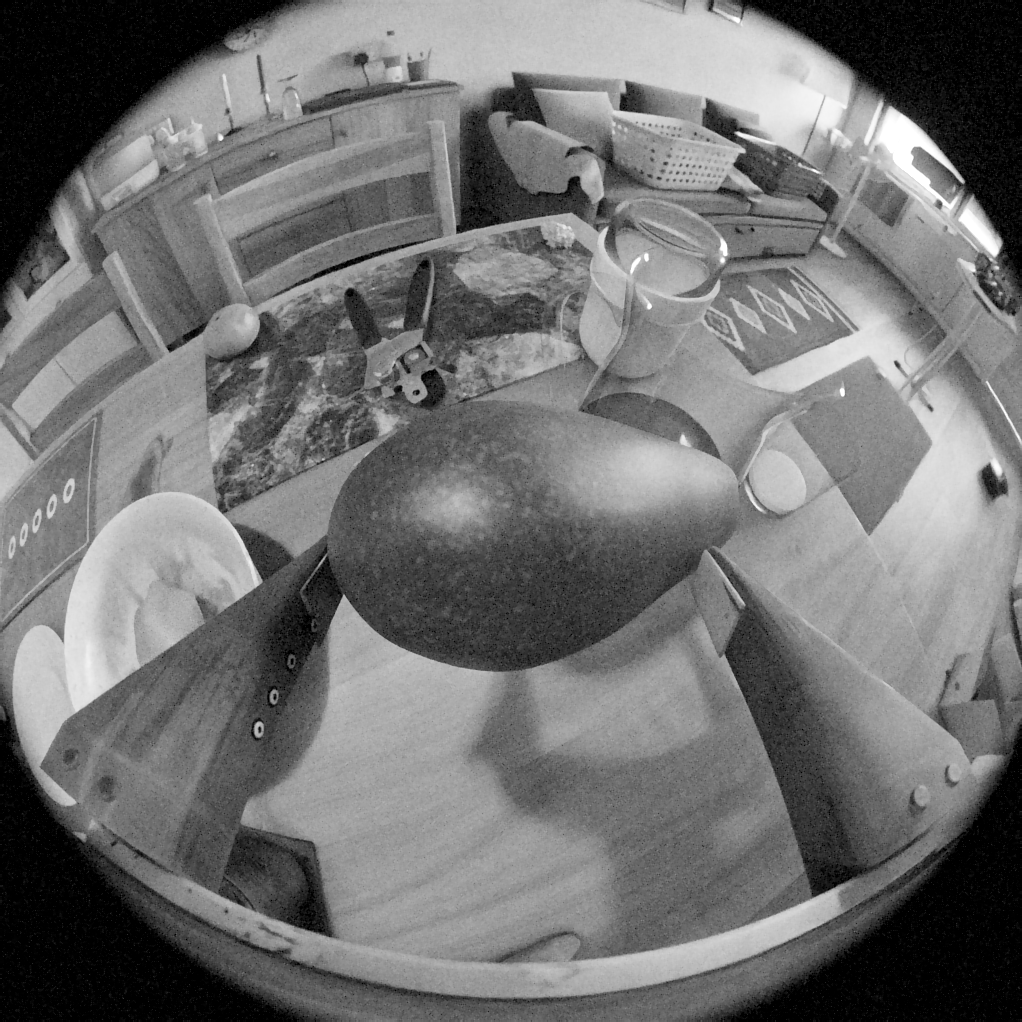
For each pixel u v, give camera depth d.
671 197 1.289
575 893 0.208
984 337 1.681
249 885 0.138
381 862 0.212
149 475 0.322
